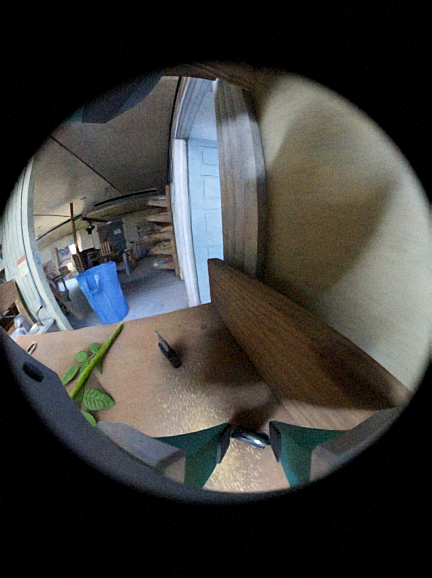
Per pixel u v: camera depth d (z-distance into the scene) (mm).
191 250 1158
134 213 4625
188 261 1180
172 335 152
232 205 142
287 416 52
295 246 91
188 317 187
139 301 1805
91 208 3059
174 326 168
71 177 793
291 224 88
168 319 183
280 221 99
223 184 145
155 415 57
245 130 63
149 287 2292
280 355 67
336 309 64
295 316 59
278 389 69
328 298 70
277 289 125
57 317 552
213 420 59
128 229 4819
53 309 510
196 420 58
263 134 63
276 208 97
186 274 1237
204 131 667
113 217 4209
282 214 94
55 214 1505
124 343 129
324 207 56
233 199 138
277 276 121
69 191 1158
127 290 2203
